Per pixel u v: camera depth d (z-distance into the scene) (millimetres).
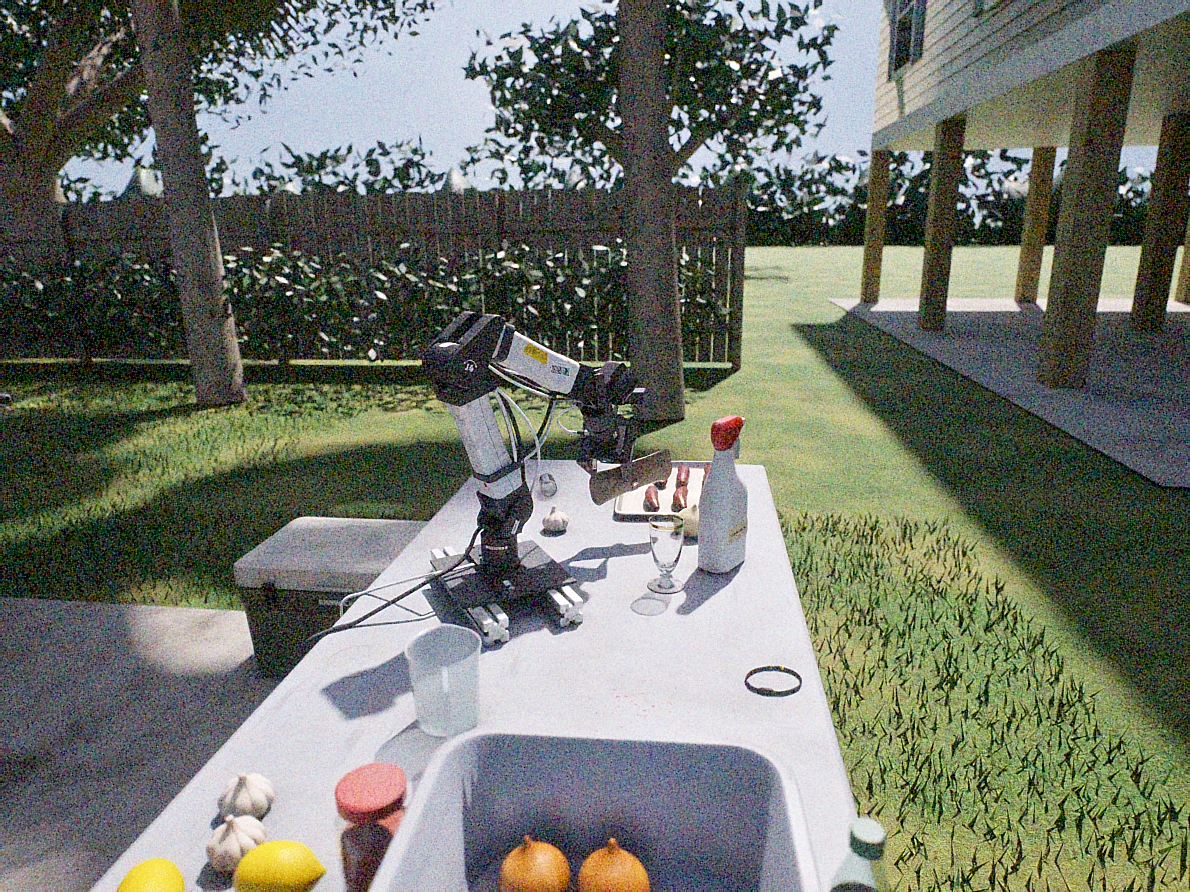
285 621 2310
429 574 1270
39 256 8366
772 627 1197
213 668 2459
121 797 1893
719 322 7568
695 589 1327
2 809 1854
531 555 1364
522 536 1570
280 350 8141
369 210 7737
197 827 807
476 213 7599
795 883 580
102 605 2891
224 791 816
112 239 8197
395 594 1326
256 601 2301
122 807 1859
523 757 747
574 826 749
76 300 8329
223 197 7911
